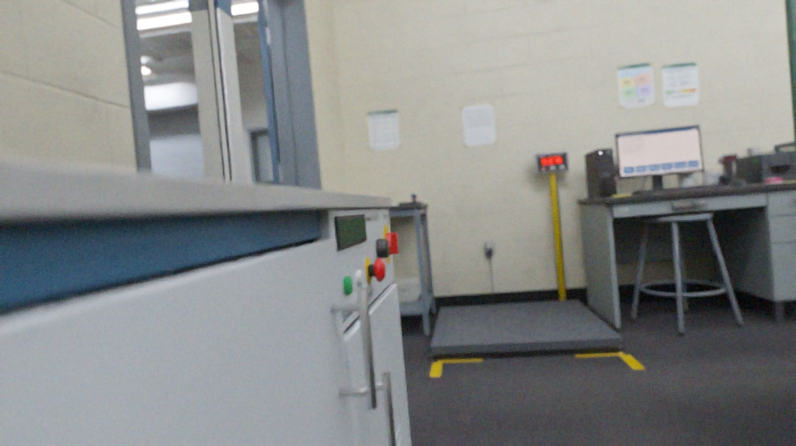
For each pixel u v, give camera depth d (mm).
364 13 3479
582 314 2766
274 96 2815
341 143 3439
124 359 228
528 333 2472
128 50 1253
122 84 1234
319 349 509
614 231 3147
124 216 259
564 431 1573
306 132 2793
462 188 3418
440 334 2601
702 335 2446
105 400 215
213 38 950
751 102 3137
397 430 921
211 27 950
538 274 3362
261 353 373
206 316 301
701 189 2593
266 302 390
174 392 263
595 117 3277
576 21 3275
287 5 2786
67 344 197
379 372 802
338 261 633
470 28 3376
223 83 955
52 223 216
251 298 364
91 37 1142
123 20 1253
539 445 1498
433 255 3462
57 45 1042
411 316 3461
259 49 6934
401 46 3449
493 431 1616
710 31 3159
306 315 479
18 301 197
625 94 3244
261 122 6964
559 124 3311
